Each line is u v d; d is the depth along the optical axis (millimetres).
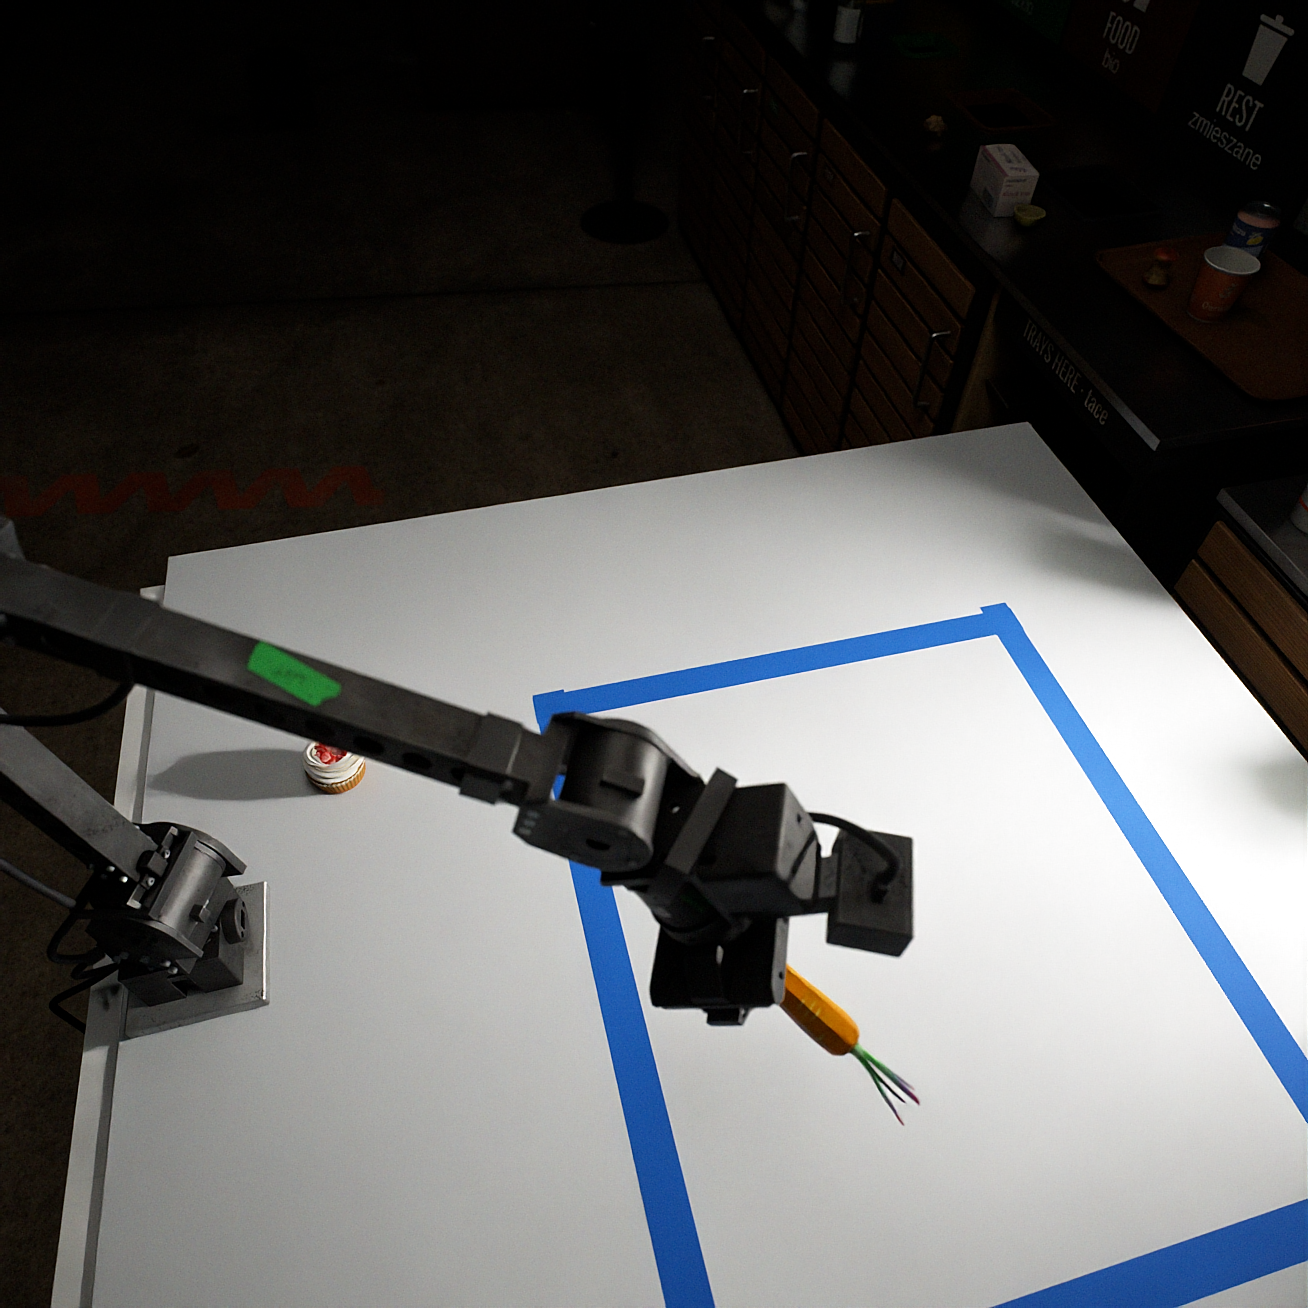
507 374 2968
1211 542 1306
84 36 4726
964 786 1055
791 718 1109
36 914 1795
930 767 1070
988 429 1479
